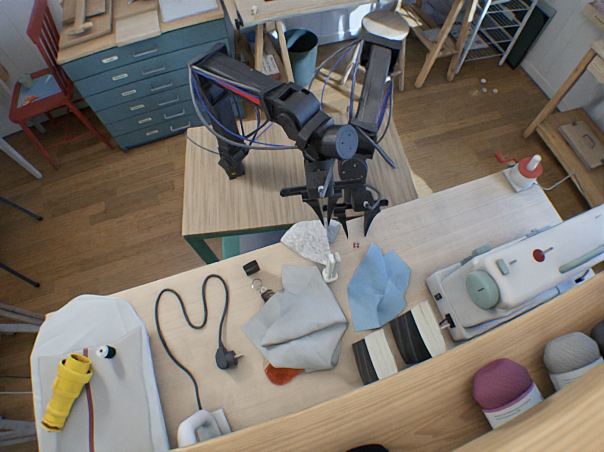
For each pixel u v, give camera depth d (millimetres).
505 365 299
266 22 1342
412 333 642
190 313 795
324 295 798
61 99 1534
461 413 324
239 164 994
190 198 1010
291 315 763
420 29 2025
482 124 2007
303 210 988
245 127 1131
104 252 1650
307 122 588
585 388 86
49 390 625
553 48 1959
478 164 1870
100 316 701
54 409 567
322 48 2325
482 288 541
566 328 358
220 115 765
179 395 712
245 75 607
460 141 1944
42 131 2012
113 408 616
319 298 799
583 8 1644
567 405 82
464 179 1824
